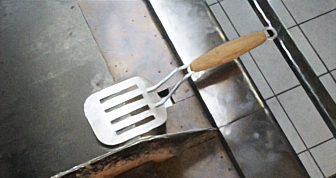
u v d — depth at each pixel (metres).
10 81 0.964
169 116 0.964
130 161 0.865
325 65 2.014
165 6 1.031
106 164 0.832
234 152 0.901
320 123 1.911
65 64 0.978
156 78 0.997
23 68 0.975
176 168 0.922
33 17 1.023
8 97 0.950
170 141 0.869
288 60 0.961
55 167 0.893
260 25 2.092
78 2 1.073
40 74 0.969
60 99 0.947
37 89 0.956
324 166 1.842
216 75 0.965
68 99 0.947
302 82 0.942
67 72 0.971
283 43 0.963
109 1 1.074
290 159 0.895
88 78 0.965
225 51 0.930
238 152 0.901
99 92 0.947
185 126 0.955
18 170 0.890
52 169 0.892
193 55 0.983
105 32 1.042
